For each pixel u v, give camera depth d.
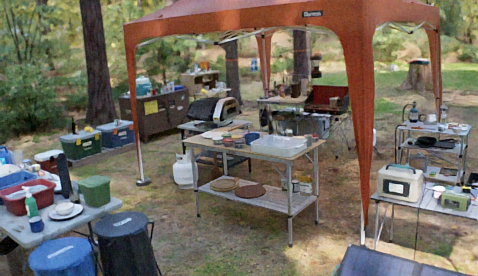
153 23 4.305
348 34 2.946
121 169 5.838
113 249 2.404
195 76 7.926
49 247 2.247
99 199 2.738
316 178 3.664
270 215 4.052
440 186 2.923
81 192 3.004
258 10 3.411
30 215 2.595
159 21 4.238
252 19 3.482
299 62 12.298
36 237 2.344
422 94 10.179
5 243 3.036
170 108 7.503
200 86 8.145
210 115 4.847
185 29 4.027
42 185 2.946
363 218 3.249
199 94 7.917
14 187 2.835
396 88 11.379
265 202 3.643
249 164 5.323
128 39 4.650
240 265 3.201
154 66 13.336
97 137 6.269
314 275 2.988
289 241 3.421
